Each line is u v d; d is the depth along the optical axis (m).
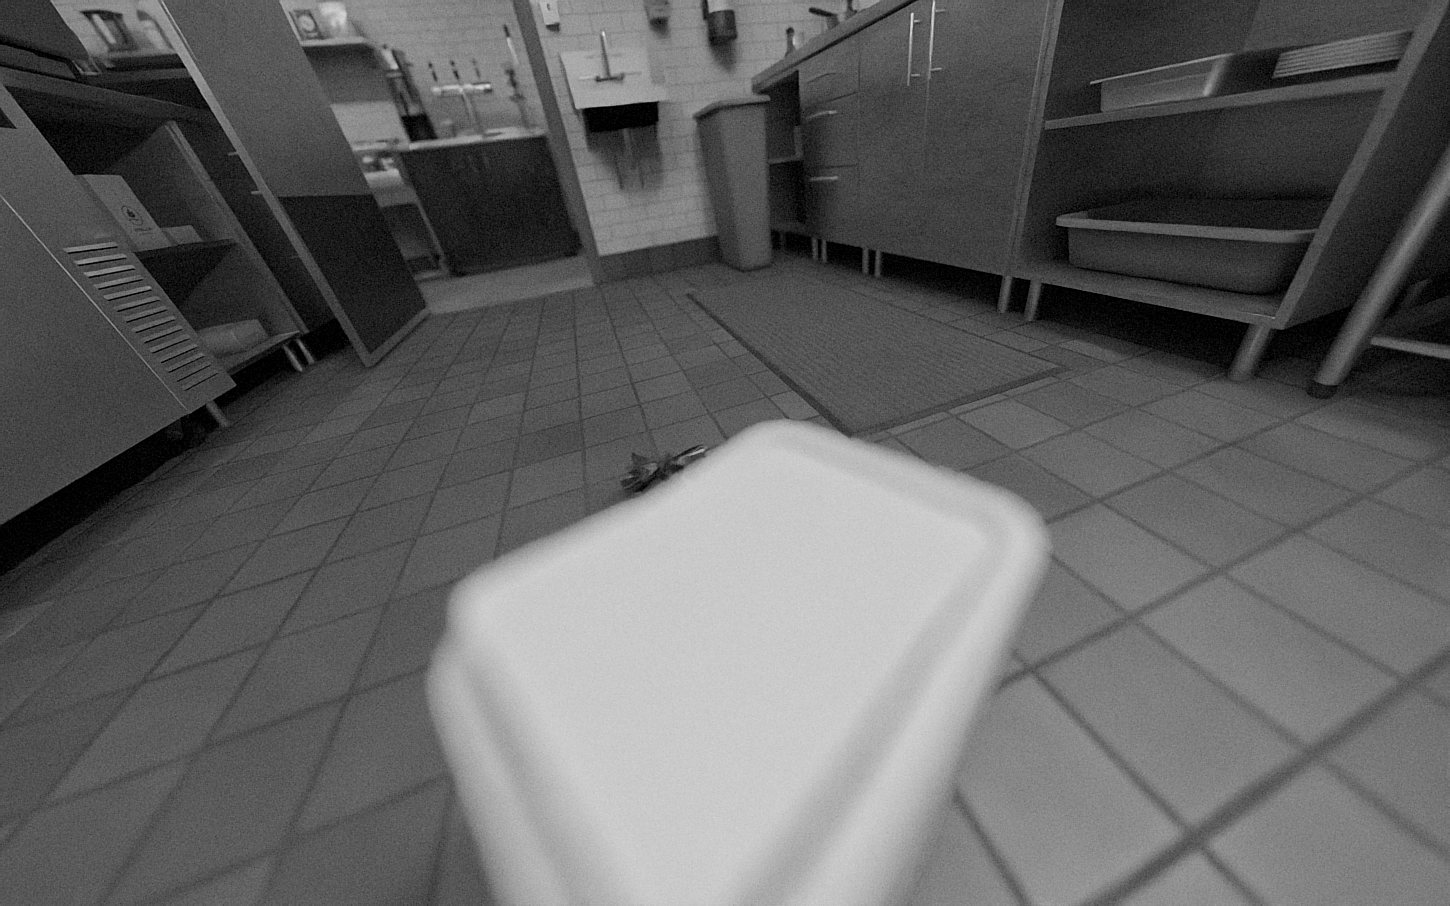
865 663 0.144
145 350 1.083
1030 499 0.700
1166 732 0.419
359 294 1.771
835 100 1.810
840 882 0.111
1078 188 1.226
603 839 0.103
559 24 2.081
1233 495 0.656
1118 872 0.346
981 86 1.200
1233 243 0.895
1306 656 0.460
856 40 1.601
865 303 1.654
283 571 0.772
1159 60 1.135
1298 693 0.433
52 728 0.567
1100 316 1.292
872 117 1.632
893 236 1.703
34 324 0.885
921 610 0.164
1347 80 0.676
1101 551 0.601
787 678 0.140
